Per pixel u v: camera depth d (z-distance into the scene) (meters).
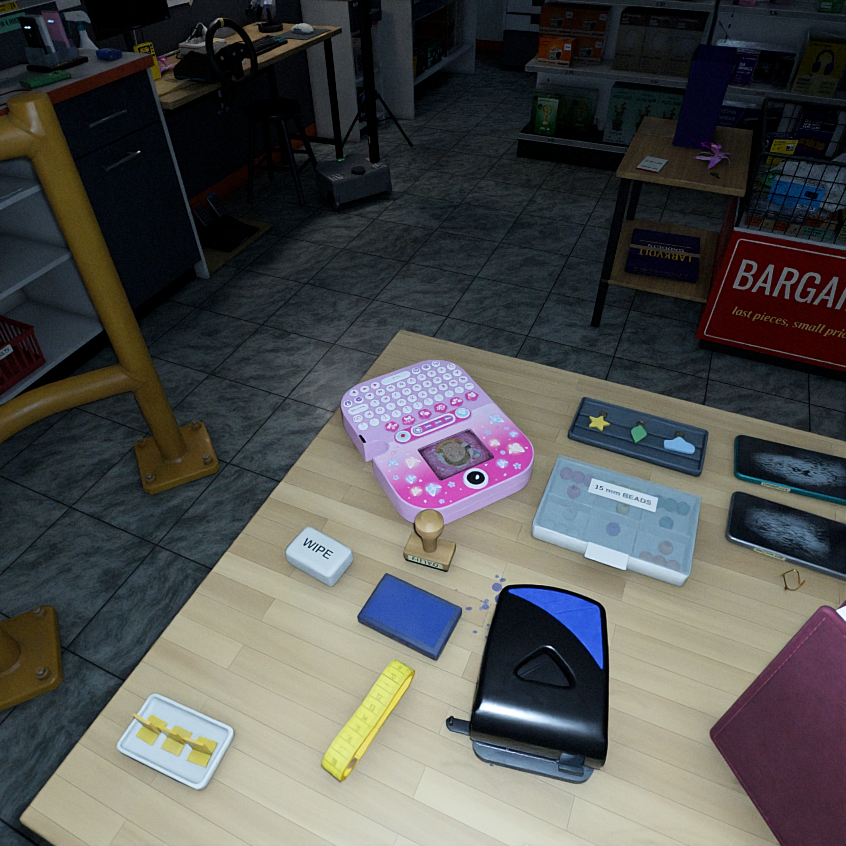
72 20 2.160
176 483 1.833
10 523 1.755
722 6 2.820
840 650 0.339
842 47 2.722
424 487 0.649
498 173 3.481
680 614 0.570
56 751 1.305
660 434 0.729
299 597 0.592
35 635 1.467
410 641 0.545
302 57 3.613
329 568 0.587
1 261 2.029
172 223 2.425
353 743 0.471
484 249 2.848
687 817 0.451
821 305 1.963
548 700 0.466
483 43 5.453
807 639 0.362
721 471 0.696
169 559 1.658
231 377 2.212
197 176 3.112
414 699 0.520
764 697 0.412
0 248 2.096
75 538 1.713
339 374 2.211
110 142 2.062
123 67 2.000
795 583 0.590
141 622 1.525
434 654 0.536
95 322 2.288
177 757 0.485
